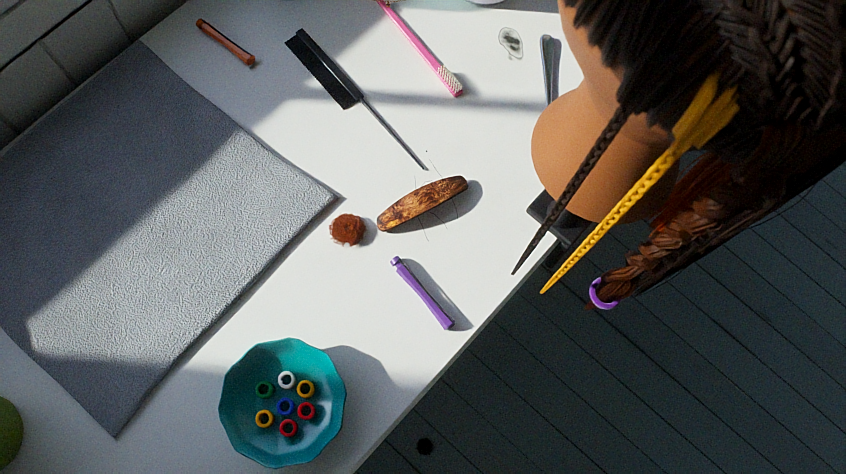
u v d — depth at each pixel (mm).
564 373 1294
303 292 577
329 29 680
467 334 571
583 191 443
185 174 609
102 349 546
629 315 1343
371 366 557
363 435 536
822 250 1417
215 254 582
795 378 1309
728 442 1257
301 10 687
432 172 625
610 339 1323
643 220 1422
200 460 522
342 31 679
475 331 572
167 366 543
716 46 231
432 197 596
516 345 1310
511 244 603
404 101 652
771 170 279
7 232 579
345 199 611
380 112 646
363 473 1208
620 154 396
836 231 1436
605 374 1296
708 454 1247
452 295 583
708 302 1360
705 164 499
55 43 603
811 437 1265
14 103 611
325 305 574
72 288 564
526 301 1344
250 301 572
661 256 405
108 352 545
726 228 413
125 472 515
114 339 550
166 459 520
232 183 607
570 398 1276
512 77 668
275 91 650
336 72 656
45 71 616
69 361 539
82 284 566
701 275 1382
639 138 364
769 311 1359
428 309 577
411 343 565
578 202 450
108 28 646
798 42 219
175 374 546
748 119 251
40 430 522
